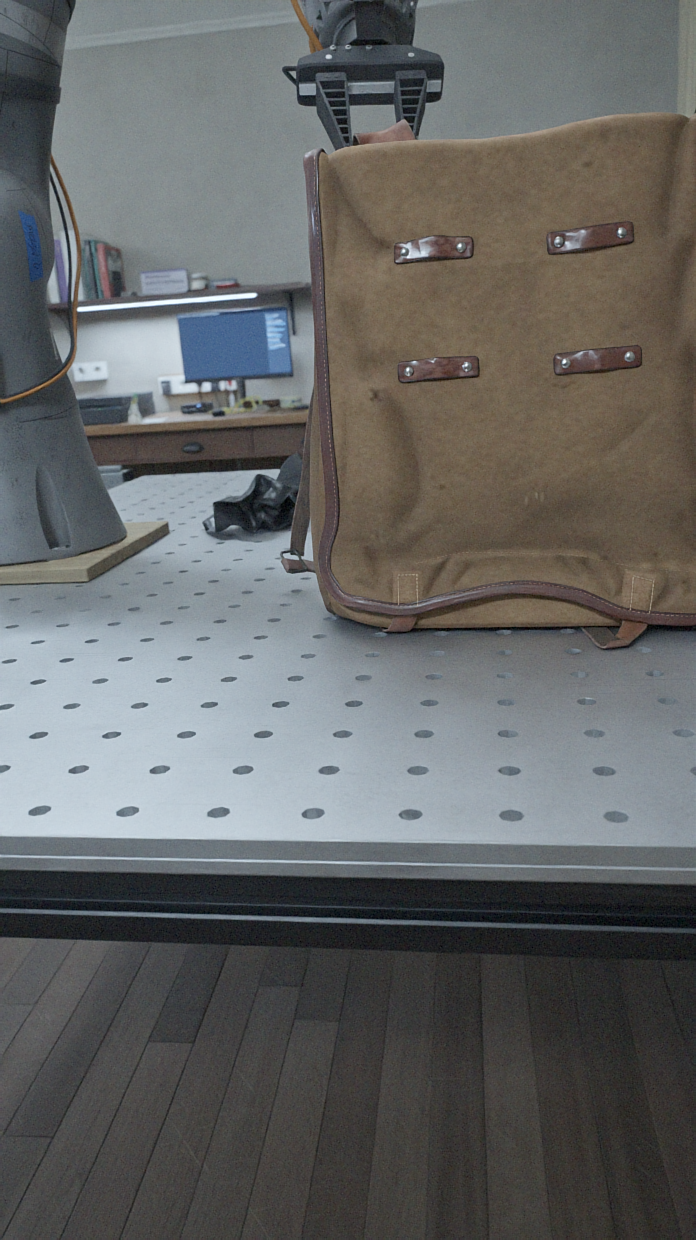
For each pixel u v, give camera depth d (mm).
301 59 835
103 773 540
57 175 1130
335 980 1504
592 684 621
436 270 674
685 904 443
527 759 518
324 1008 1442
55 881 494
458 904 474
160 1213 1116
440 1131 1202
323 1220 1091
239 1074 1321
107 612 890
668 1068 1277
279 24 4143
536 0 4002
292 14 4111
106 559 1064
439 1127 1208
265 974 1531
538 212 655
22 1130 1252
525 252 661
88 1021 1451
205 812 485
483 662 678
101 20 4224
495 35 4060
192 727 598
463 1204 1098
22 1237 1097
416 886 462
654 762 504
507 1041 1347
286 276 4465
